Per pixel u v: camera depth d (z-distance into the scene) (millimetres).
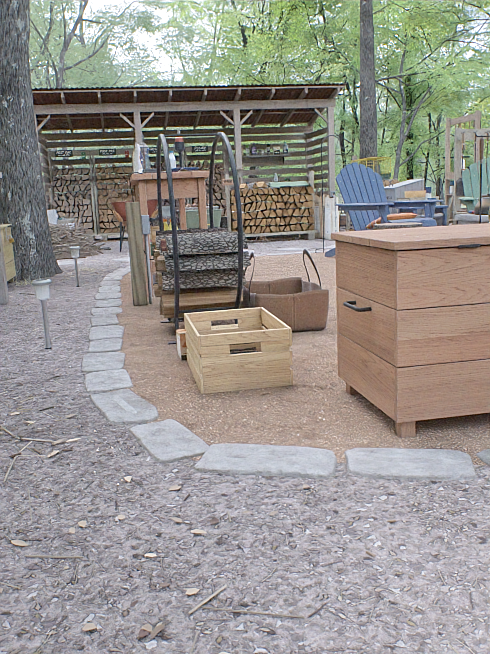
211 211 3593
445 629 971
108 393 2210
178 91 10486
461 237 1619
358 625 989
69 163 11732
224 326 2750
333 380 2276
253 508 1374
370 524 1286
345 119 16729
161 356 2743
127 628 1007
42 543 1273
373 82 12055
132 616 1036
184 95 10693
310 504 1380
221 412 1991
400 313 1631
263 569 1149
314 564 1157
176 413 2004
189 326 2401
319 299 3057
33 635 1001
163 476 1555
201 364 2167
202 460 1611
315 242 8640
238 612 1033
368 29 11894
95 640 983
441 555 1166
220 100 11020
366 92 12045
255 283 3515
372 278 1774
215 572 1146
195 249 2858
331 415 1921
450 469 1491
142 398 2173
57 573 1167
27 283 5436
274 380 2226
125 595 1092
